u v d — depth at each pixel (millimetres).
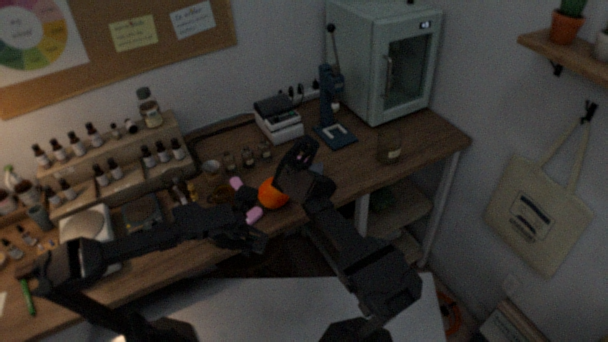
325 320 946
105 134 1197
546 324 1337
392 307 524
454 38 1244
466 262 1694
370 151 1297
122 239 613
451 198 1624
